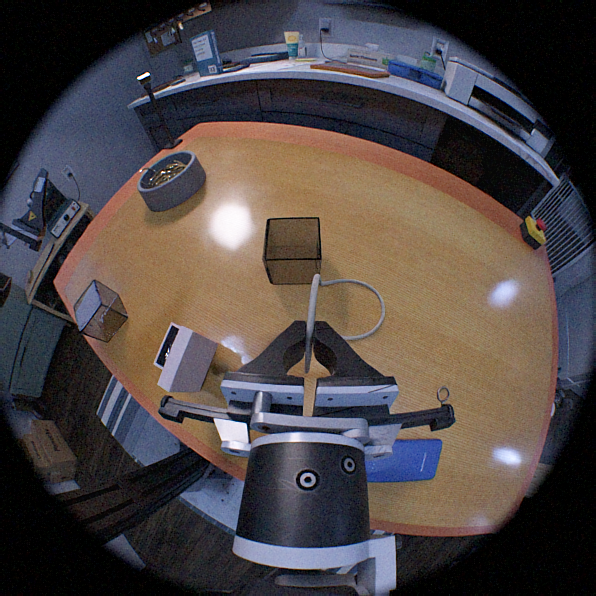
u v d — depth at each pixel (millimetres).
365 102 483
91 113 695
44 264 780
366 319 318
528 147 290
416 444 225
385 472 215
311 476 58
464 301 315
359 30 429
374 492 215
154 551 512
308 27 486
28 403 741
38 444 519
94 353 1057
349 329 314
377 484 220
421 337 299
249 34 576
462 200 417
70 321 1168
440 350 288
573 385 548
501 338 280
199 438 262
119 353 318
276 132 565
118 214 477
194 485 328
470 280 330
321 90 496
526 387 233
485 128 311
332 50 587
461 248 358
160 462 269
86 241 457
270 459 67
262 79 512
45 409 844
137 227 439
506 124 303
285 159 488
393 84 367
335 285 342
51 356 967
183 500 716
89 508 84
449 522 162
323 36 524
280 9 389
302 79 476
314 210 407
